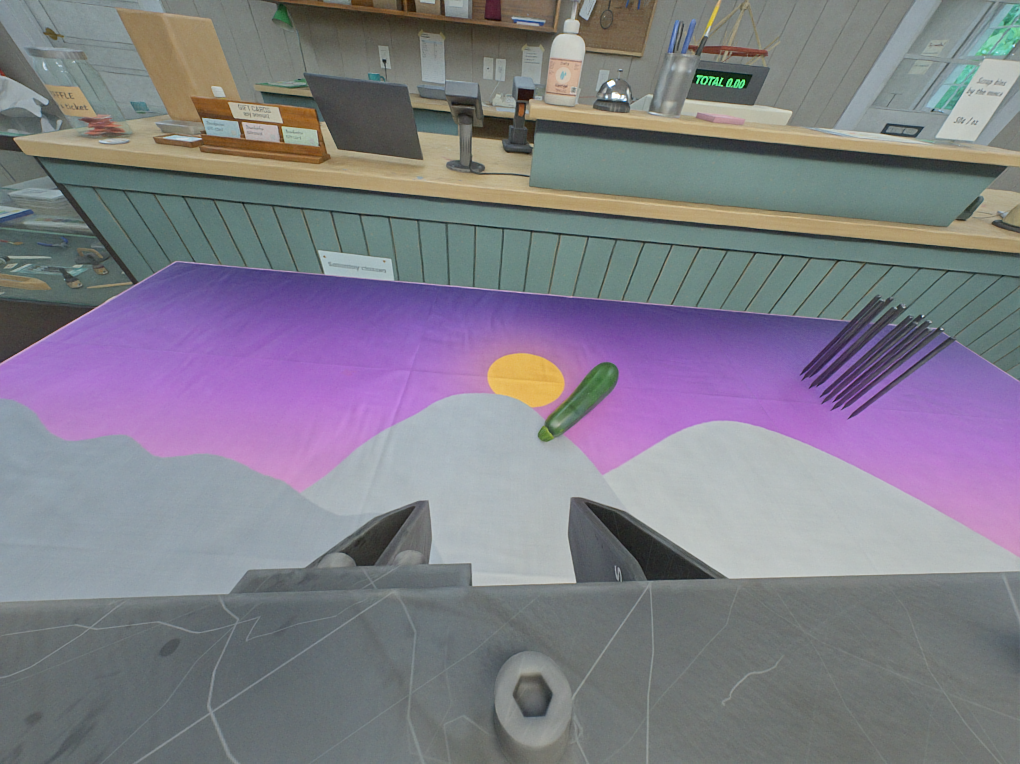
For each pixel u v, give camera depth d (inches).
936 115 100.53
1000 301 39.25
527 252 37.65
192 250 39.39
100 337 22.99
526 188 32.87
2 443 16.94
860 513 17.85
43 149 31.76
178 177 33.59
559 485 17.64
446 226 36.30
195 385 20.60
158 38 37.17
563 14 86.83
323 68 96.38
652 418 21.58
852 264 36.91
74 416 18.37
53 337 22.64
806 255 36.10
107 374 20.69
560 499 17.07
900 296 39.31
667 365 25.63
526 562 14.81
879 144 28.51
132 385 20.22
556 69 27.81
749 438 21.00
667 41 89.38
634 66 93.03
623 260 37.77
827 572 15.53
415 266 39.46
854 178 31.62
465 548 15.03
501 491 17.14
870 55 89.59
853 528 17.20
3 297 46.72
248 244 38.54
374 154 37.97
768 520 17.14
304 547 14.56
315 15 89.09
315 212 35.67
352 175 32.01
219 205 35.64
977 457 21.35
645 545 3.04
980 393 26.13
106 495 15.50
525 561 14.84
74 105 31.39
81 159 32.20
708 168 31.57
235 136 33.07
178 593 13.05
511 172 36.98
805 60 90.75
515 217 34.73
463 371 23.37
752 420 22.14
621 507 17.02
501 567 14.59
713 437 20.83
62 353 21.65
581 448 19.45
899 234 33.47
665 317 30.68
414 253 38.34
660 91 28.62
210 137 32.80
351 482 16.86
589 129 29.91
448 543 15.13
